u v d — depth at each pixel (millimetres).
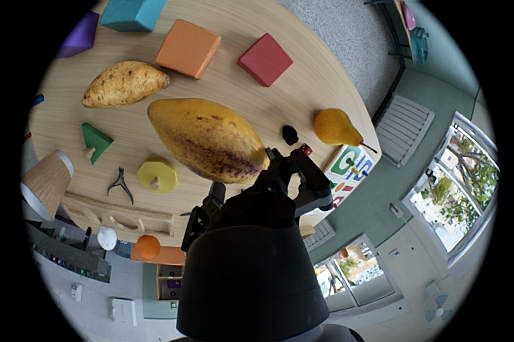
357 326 667
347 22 397
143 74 69
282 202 78
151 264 1164
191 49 75
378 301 703
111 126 101
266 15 80
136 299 682
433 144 544
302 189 85
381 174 1114
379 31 392
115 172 143
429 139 583
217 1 53
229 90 144
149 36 56
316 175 77
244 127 122
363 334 525
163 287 1008
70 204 93
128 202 192
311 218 593
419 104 622
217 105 110
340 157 305
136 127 123
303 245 57
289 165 114
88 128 73
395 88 862
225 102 153
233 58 115
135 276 897
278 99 172
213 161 112
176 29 54
